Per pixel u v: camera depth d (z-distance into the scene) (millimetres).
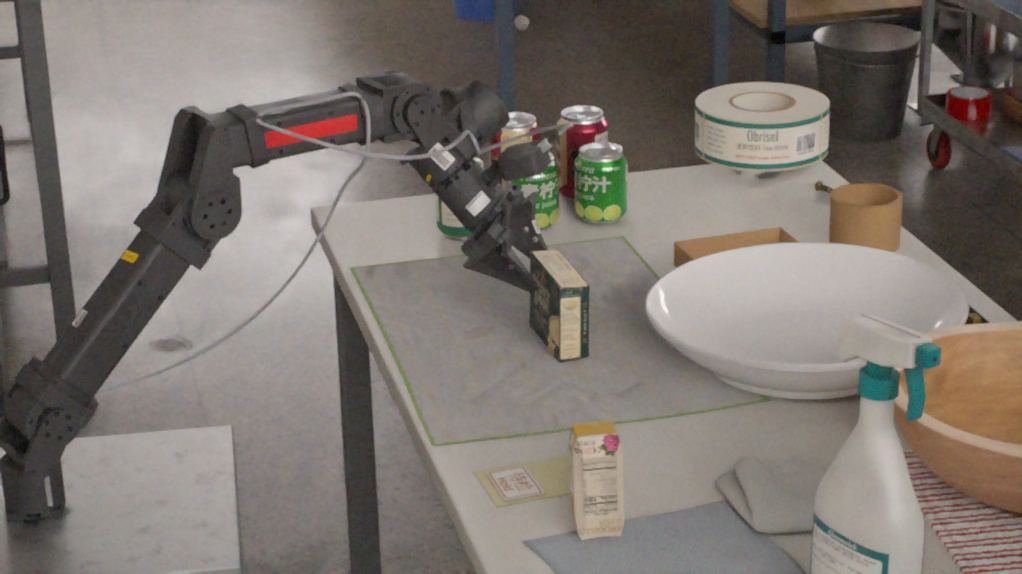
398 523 3531
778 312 2323
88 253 4725
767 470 1947
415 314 2378
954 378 2018
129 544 2062
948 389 2010
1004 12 4577
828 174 2786
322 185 5112
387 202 2725
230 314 4381
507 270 2267
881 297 2312
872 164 5161
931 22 4999
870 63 5208
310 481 3679
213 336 4277
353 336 2736
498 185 2276
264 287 4514
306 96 2178
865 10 5655
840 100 5289
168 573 2010
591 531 1880
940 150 5062
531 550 1877
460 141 2249
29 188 5142
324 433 3853
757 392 2158
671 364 2236
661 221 2637
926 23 4965
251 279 4558
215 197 2090
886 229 2501
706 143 2645
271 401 3985
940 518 1905
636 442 2070
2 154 3492
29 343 4266
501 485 1987
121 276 2101
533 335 2313
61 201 4152
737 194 2722
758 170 2613
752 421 2107
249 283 4537
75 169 5266
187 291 4503
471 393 2181
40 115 4077
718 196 2717
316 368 4120
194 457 2233
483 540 1895
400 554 3434
